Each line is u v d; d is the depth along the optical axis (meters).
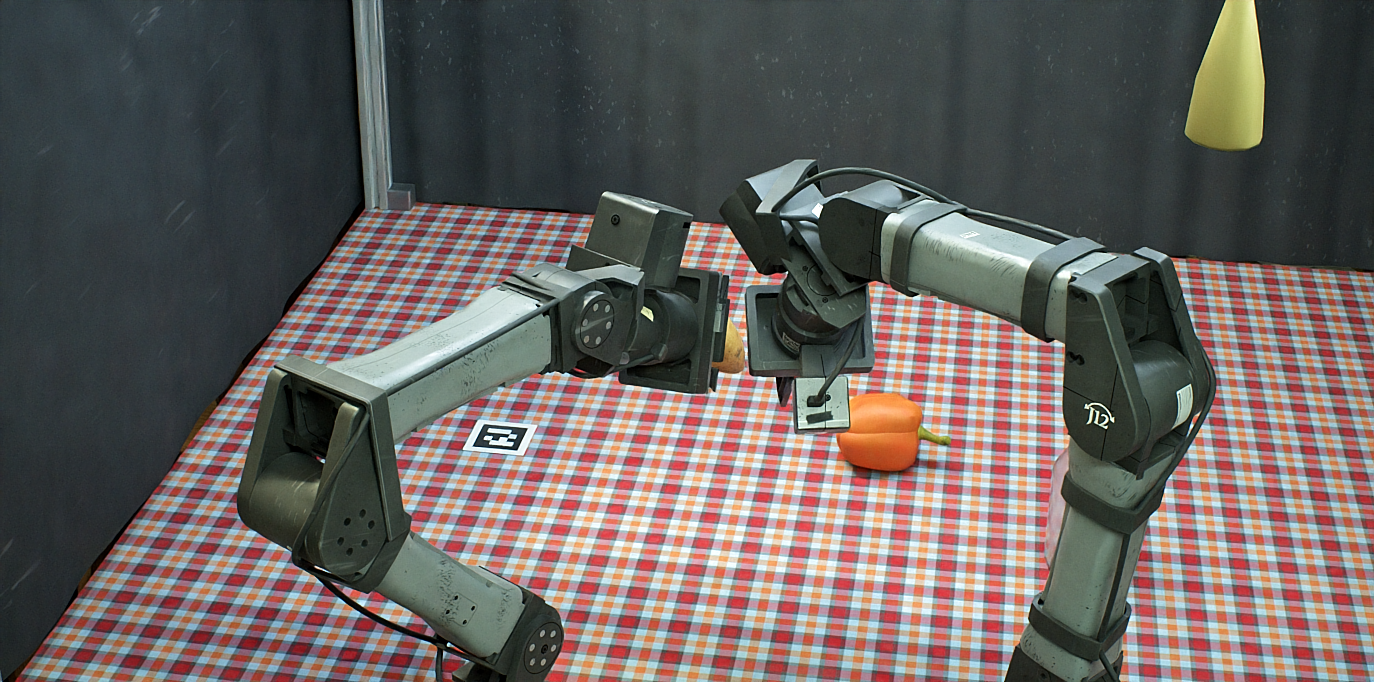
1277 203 2.407
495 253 2.446
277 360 2.195
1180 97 2.364
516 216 2.545
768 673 1.699
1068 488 1.390
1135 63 2.354
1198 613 1.778
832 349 1.587
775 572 1.836
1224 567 1.844
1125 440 1.321
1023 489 1.967
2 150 1.596
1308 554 1.863
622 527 1.901
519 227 2.515
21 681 1.673
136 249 1.867
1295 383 2.165
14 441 1.648
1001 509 1.934
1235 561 1.853
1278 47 2.322
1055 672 1.452
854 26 2.397
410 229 2.508
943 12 2.363
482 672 1.576
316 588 1.805
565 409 2.103
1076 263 1.352
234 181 2.123
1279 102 2.352
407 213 2.552
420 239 2.481
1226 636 1.747
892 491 1.963
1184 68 2.348
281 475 1.335
